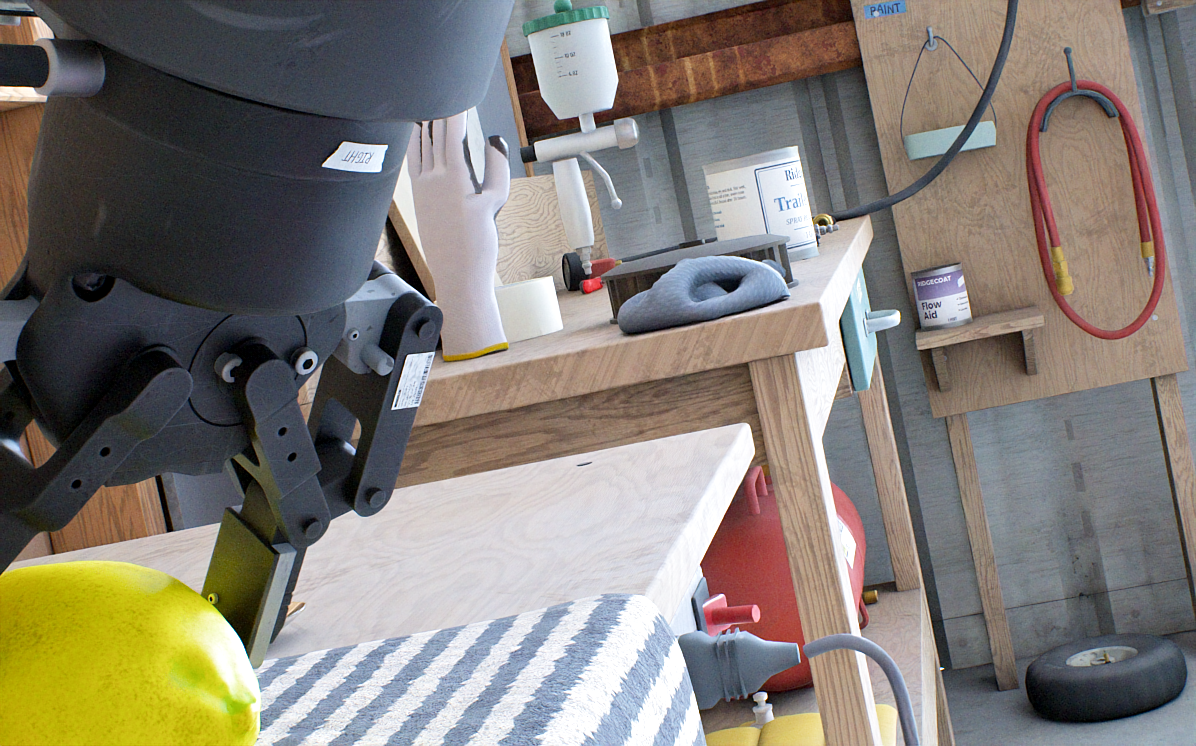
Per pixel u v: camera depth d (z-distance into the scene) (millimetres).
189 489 1763
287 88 388
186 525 1741
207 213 410
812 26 3763
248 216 412
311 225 419
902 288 3798
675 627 962
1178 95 3710
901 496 3220
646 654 634
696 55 3622
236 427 472
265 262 418
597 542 829
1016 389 3582
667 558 763
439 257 1816
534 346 1797
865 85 3766
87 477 441
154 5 382
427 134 1817
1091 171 3522
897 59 3548
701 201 3833
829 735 1674
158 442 458
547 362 1653
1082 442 3781
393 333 495
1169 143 3729
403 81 399
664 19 3804
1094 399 3769
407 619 750
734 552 2674
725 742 2521
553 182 2979
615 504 921
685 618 997
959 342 3390
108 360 436
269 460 476
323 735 577
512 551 852
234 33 382
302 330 471
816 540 1657
